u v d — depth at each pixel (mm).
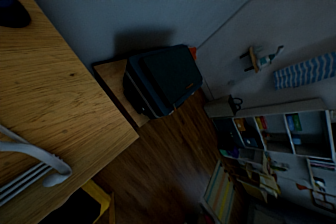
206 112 1948
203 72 1818
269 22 1028
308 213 1844
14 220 128
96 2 295
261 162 1587
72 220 543
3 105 136
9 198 123
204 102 2012
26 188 137
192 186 1454
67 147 167
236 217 2081
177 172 1327
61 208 526
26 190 137
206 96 1951
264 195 2159
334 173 1378
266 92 1371
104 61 559
